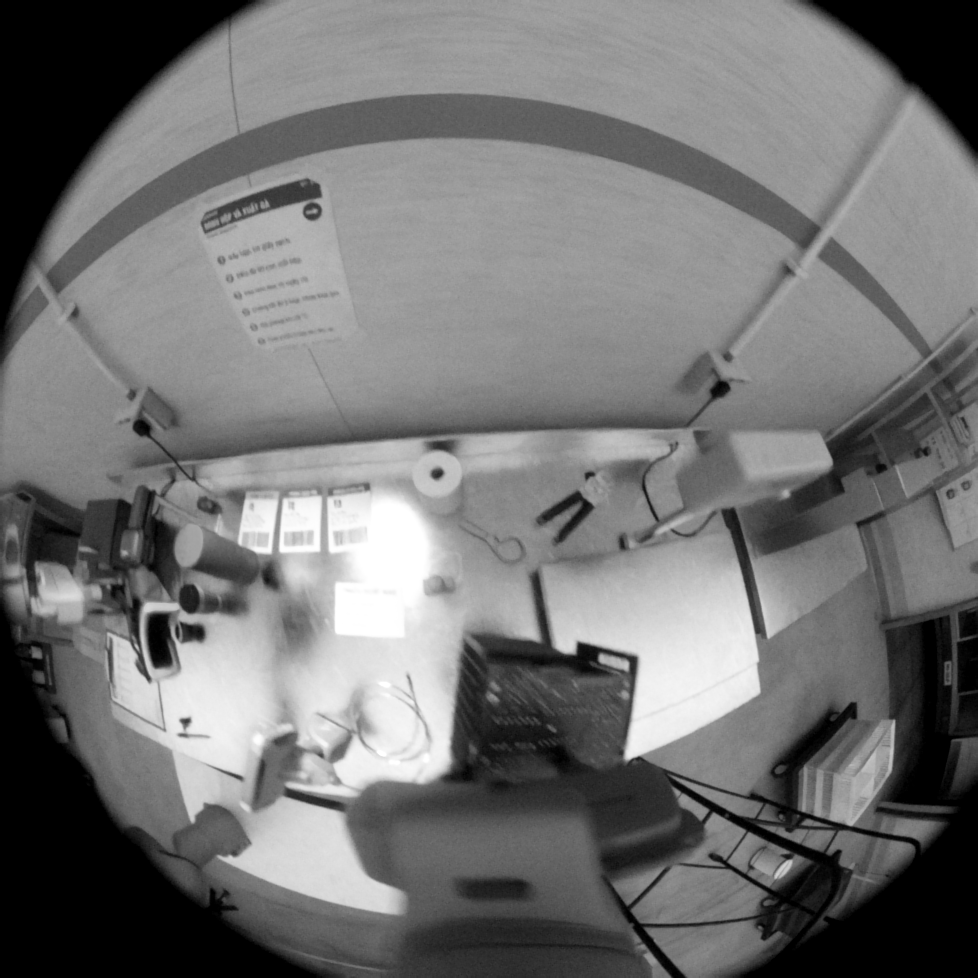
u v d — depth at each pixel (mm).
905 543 1561
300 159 185
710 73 133
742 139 208
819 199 257
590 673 242
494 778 174
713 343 602
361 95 144
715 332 570
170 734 264
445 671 534
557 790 73
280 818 336
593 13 85
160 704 289
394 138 204
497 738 188
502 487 720
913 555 1459
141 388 335
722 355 620
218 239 217
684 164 260
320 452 606
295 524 590
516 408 739
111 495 593
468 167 260
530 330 528
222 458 533
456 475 601
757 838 833
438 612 582
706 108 180
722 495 316
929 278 301
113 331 204
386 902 266
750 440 293
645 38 108
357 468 675
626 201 320
